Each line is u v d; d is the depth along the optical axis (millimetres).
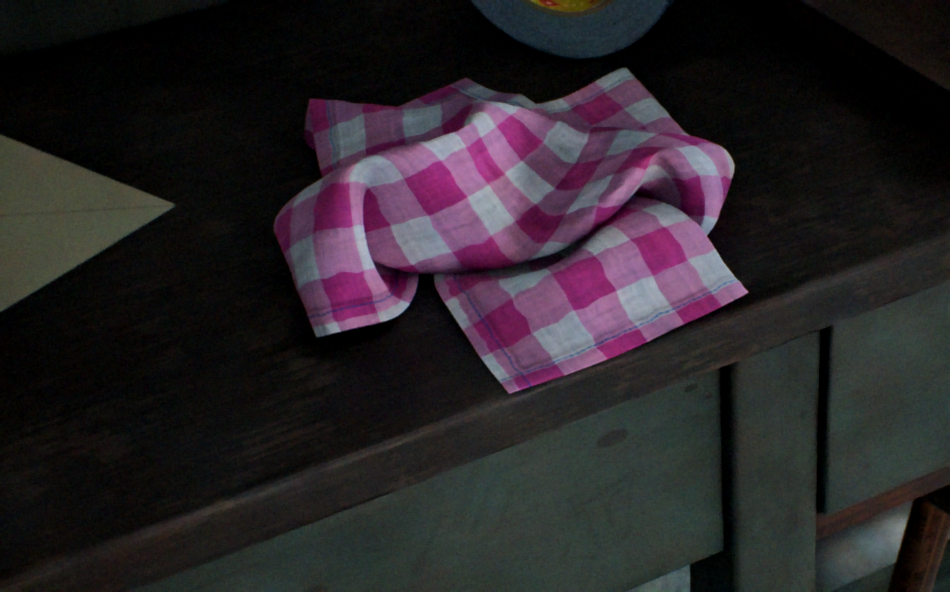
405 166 767
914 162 859
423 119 860
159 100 942
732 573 882
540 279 761
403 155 769
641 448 812
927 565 1299
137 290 803
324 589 762
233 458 706
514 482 784
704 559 908
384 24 1001
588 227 791
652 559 856
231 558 728
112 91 952
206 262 818
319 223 761
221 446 713
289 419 724
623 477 816
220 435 718
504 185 805
